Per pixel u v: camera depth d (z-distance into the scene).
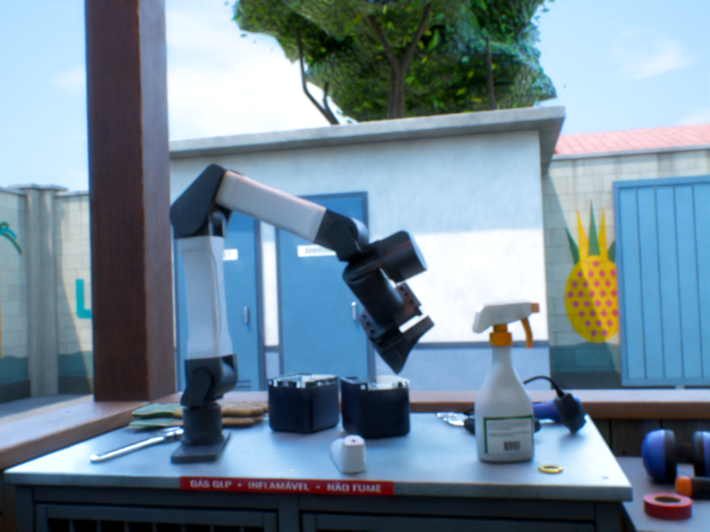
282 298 6.363
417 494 0.915
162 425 1.327
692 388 7.894
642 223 8.007
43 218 9.696
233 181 1.121
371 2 8.881
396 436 1.202
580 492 0.870
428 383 6.089
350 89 11.790
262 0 10.226
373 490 0.927
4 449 1.126
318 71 11.610
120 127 1.623
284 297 6.359
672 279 7.923
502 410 0.990
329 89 11.985
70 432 1.295
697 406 1.331
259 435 1.253
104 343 1.619
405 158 6.183
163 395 1.661
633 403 1.357
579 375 8.165
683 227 7.910
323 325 6.272
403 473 0.955
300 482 0.949
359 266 1.071
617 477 0.897
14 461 1.147
